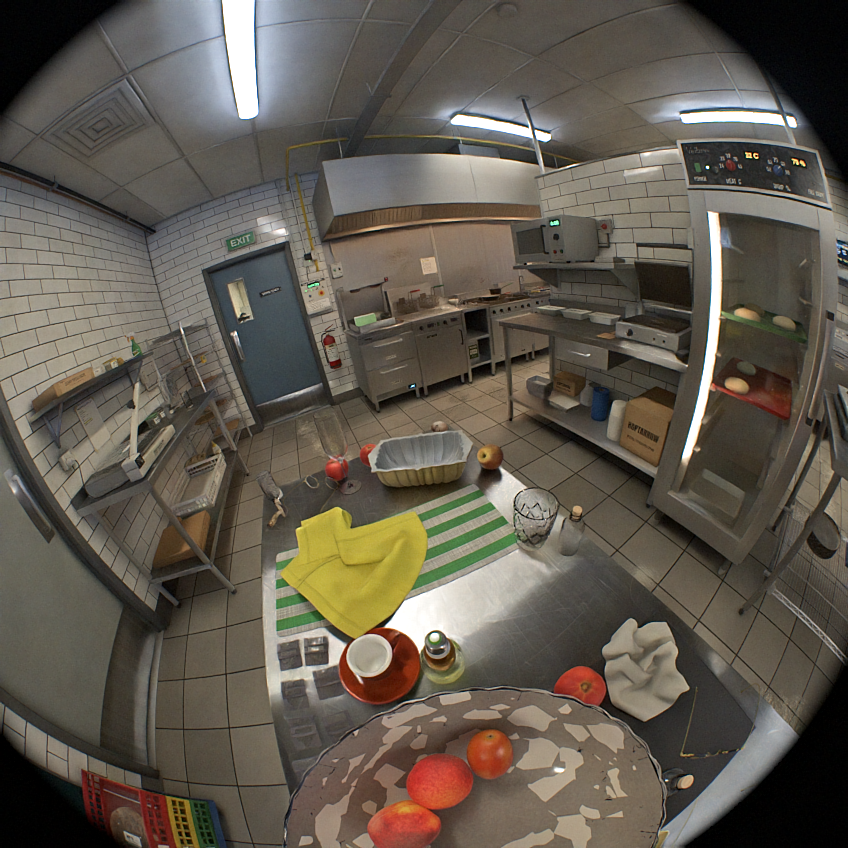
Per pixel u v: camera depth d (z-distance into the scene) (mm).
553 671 271
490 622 365
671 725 125
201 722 698
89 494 963
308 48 677
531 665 289
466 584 434
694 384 810
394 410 3246
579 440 2072
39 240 593
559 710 172
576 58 697
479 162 2157
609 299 1732
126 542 1190
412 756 190
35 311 684
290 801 101
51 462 766
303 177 2547
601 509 1458
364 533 565
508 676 285
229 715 764
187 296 2603
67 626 521
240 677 955
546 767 146
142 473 1012
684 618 732
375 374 2992
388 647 308
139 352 1695
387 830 91
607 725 129
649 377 1634
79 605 663
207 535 1500
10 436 509
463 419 2757
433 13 456
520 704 194
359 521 617
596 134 1814
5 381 488
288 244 2822
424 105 1554
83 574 788
